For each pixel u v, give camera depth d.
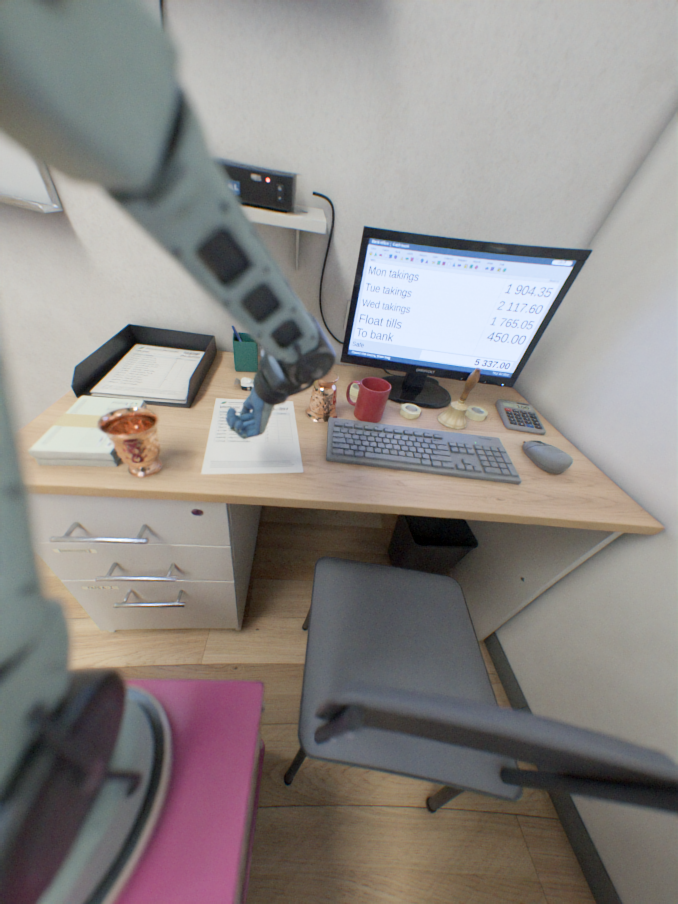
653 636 0.705
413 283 0.803
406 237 0.754
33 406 1.231
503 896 0.813
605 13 0.704
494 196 0.848
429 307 0.828
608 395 0.816
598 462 0.822
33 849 0.234
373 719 0.413
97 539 0.642
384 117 0.758
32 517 0.190
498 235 0.899
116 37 0.171
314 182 0.818
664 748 0.695
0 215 0.874
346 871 0.797
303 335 0.401
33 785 0.227
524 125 0.778
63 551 0.735
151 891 0.367
